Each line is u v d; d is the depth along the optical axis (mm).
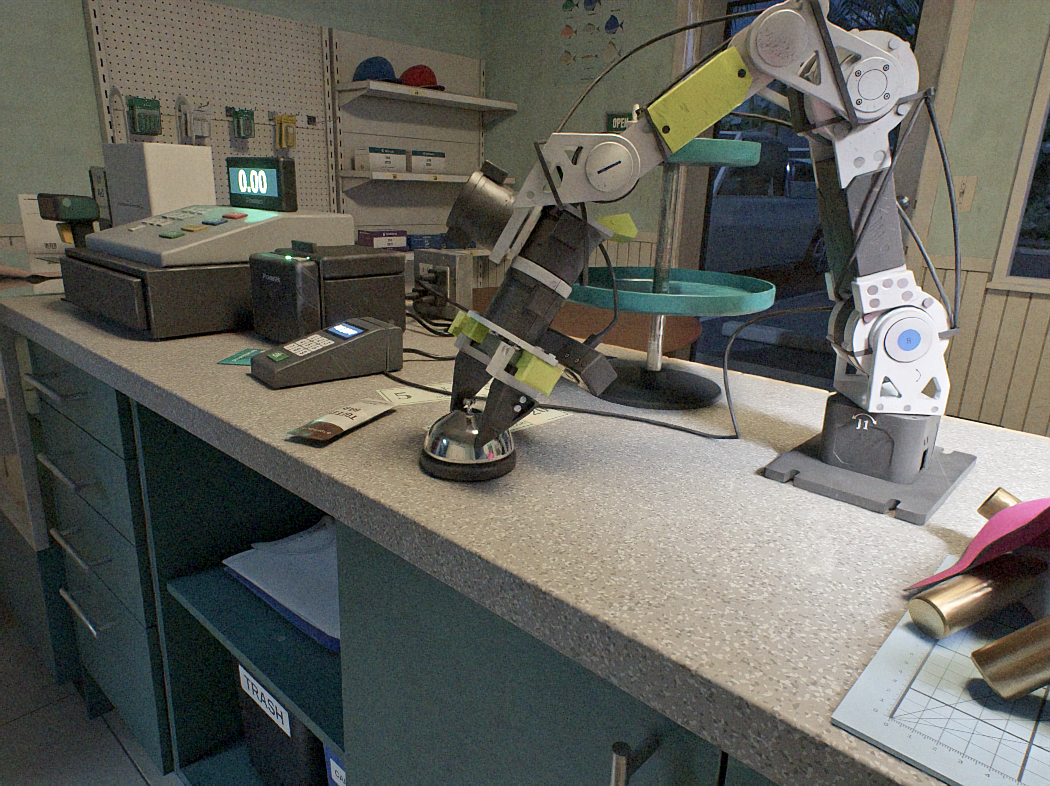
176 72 2642
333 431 668
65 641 1556
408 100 3380
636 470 627
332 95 3128
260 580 1114
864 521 545
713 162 734
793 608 428
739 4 2863
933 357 574
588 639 421
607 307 748
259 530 1278
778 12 508
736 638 398
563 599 431
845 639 401
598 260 3455
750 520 540
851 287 586
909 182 2554
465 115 3680
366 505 565
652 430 731
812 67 542
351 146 3233
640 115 573
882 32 521
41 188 2460
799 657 384
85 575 1395
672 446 688
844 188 557
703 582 452
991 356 2418
